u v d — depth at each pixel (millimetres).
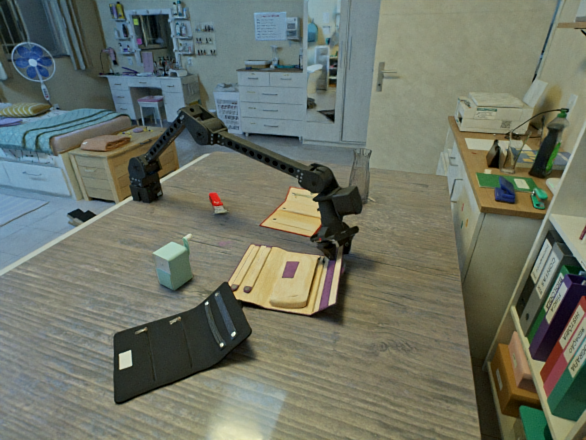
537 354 1064
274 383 647
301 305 812
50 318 803
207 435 565
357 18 3578
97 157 2752
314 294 858
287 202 1315
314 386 640
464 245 1378
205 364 678
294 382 648
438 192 1384
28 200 3045
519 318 1226
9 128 2893
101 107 5470
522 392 1182
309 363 684
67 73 4843
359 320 783
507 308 1307
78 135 2999
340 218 903
